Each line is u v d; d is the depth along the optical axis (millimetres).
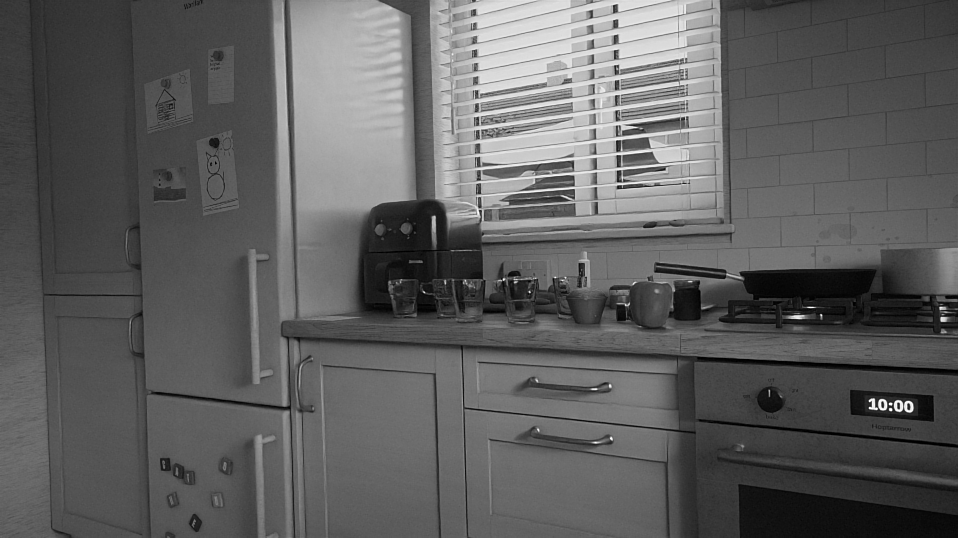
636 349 1314
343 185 2023
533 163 2175
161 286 2079
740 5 1788
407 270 1925
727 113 1812
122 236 2241
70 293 2394
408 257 1922
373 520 1729
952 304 1209
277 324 1828
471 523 1568
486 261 2197
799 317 1302
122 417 2271
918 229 1597
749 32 1772
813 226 1709
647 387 1355
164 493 2101
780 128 1741
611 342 1340
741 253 1798
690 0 1904
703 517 1257
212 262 1955
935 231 1581
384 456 1704
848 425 1132
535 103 2127
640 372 1361
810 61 1702
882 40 1623
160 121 2056
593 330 1365
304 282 1889
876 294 1486
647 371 1346
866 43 1640
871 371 1113
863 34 1643
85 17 2308
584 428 1418
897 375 1095
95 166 2307
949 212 1566
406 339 1598
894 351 1097
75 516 2419
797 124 1721
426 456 1638
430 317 1777
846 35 1661
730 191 1814
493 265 2185
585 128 2083
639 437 1358
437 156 2313
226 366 1938
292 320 1809
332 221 1983
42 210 2470
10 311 2408
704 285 1849
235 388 1921
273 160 1818
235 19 1875
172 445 2074
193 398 2042
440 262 1893
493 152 2214
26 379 2447
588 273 1700
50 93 2433
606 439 1380
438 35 2328
